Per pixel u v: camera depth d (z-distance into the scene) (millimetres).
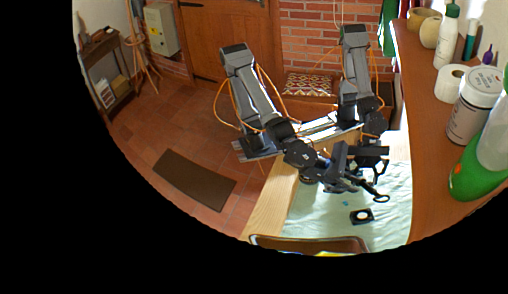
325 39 1978
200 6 2075
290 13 1963
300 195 598
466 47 482
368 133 640
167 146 1361
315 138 877
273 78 2171
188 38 2224
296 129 932
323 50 2004
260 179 1324
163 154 1225
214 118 1941
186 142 1515
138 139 1226
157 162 1075
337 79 1970
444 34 444
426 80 431
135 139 1194
